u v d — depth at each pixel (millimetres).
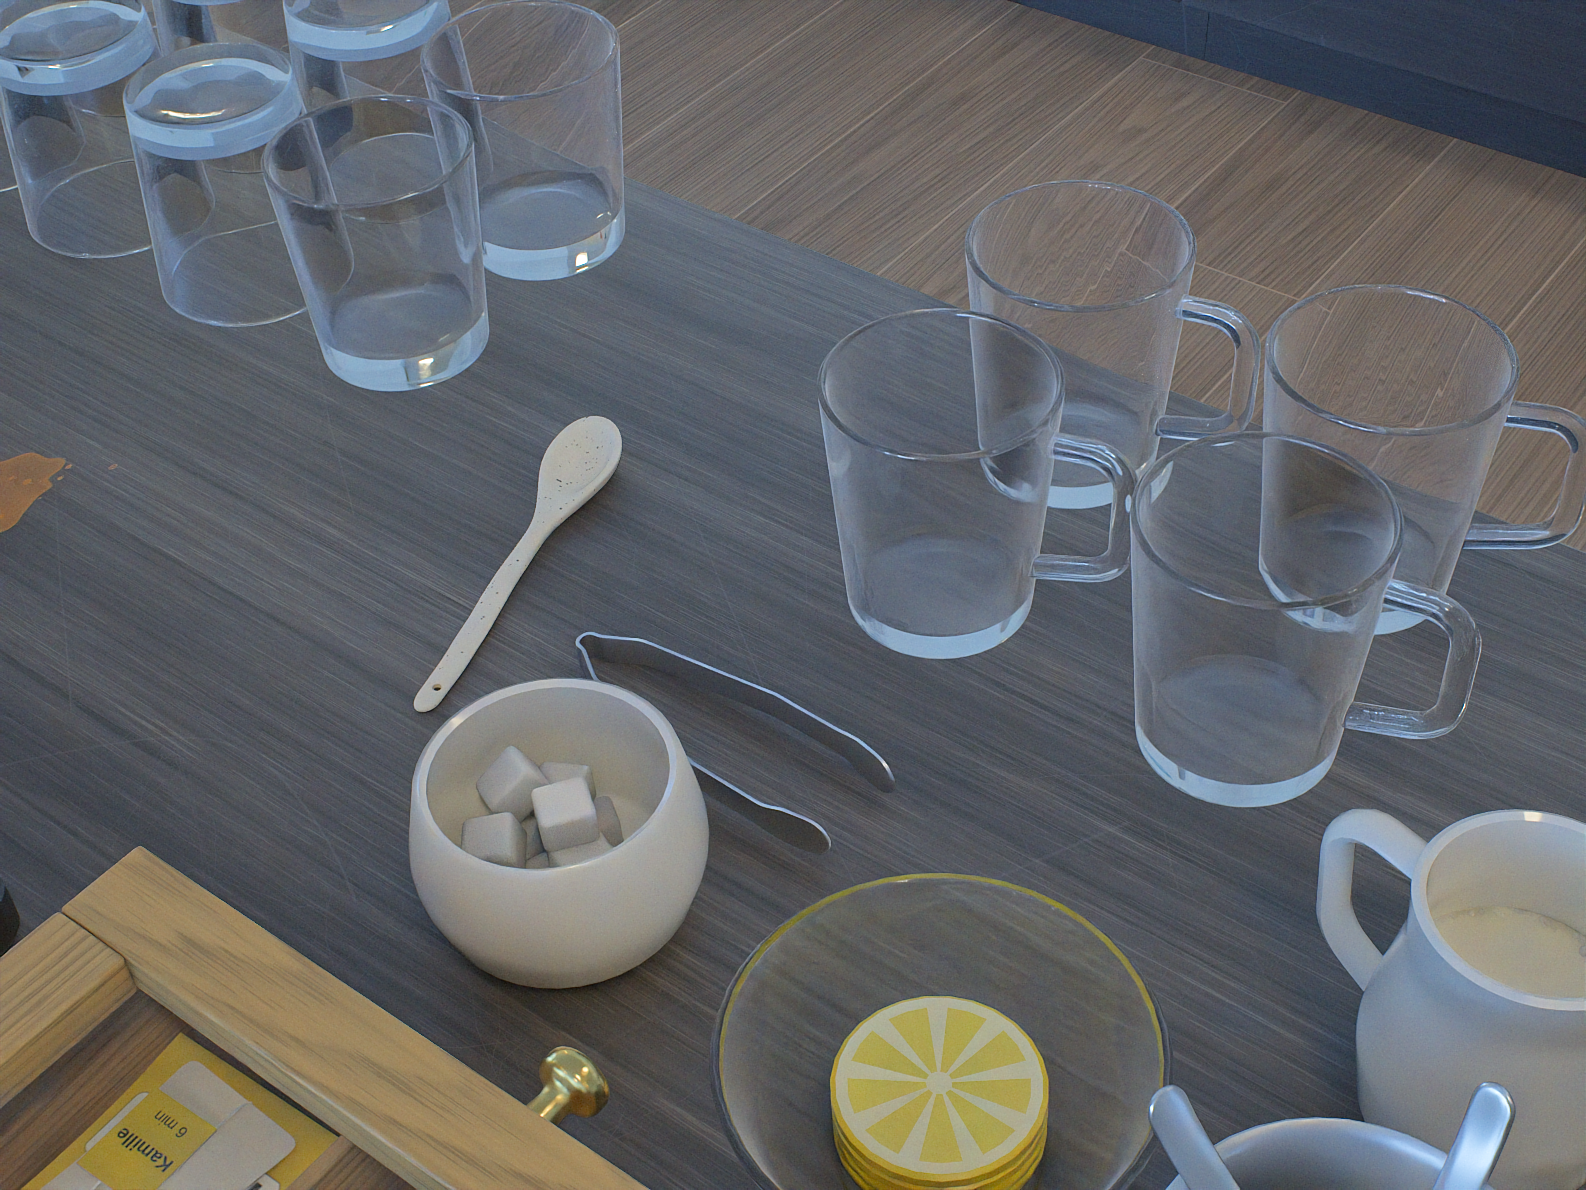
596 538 756
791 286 862
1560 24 2080
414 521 767
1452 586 719
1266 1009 599
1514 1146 520
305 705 703
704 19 2569
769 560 744
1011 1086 548
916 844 648
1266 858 638
